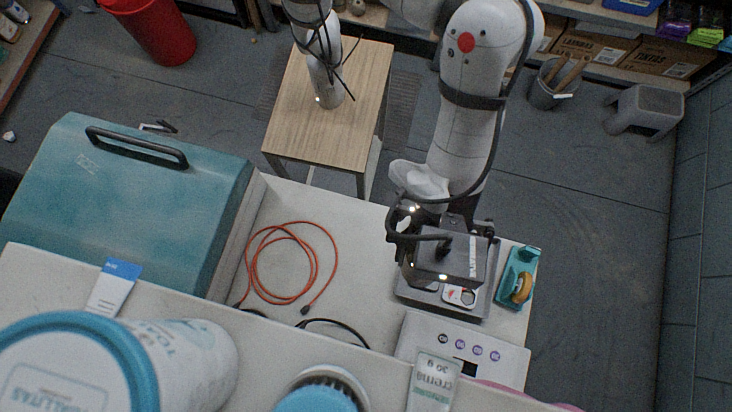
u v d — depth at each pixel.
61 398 0.165
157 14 1.830
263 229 0.949
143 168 0.782
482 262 0.363
